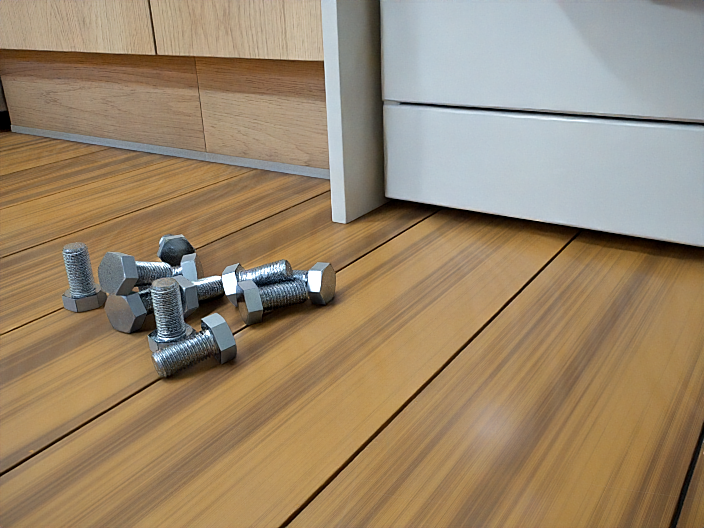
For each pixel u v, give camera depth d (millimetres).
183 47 842
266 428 385
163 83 977
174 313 458
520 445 363
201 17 809
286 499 332
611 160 584
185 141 992
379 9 680
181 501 333
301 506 328
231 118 926
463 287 549
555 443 364
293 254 630
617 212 596
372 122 707
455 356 456
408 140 689
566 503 322
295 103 856
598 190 599
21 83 1173
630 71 550
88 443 379
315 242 657
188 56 932
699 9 509
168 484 345
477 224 687
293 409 401
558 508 320
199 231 698
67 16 945
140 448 373
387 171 716
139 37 879
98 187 868
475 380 423
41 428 393
